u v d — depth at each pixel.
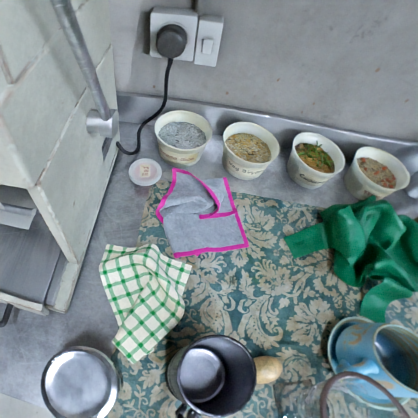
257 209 0.538
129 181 0.585
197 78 0.553
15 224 0.385
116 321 0.438
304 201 0.544
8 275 0.438
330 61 0.445
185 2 0.431
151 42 0.474
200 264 0.484
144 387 0.381
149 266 0.450
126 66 0.566
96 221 0.538
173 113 0.601
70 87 0.306
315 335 0.403
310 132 0.559
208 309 0.441
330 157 0.554
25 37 0.200
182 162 0.581
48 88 0.257
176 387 0.288
